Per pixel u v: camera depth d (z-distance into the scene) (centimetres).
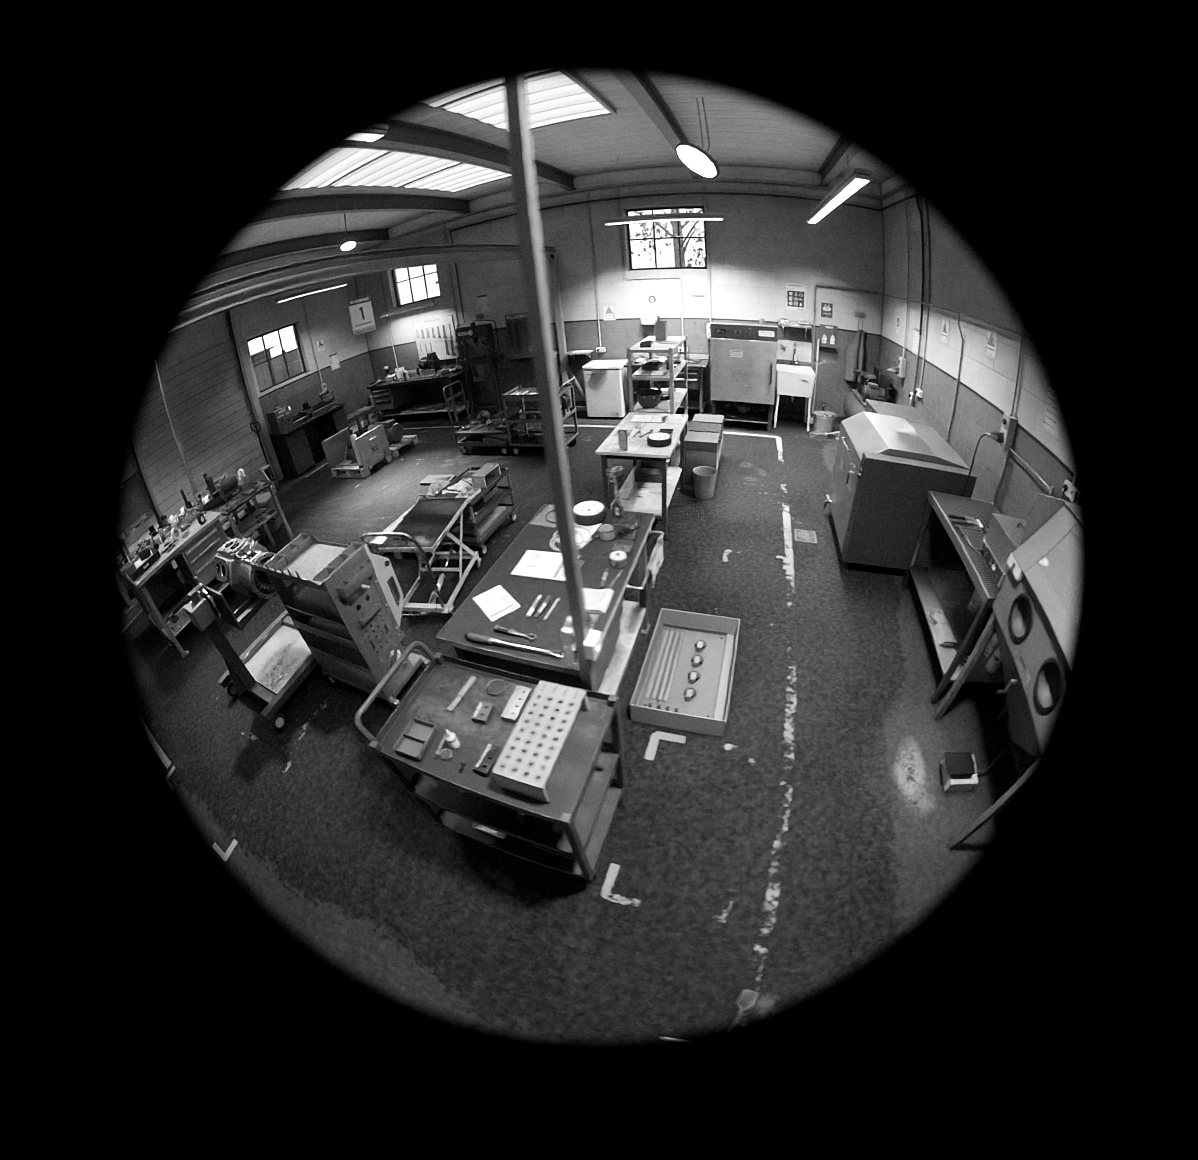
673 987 121.6
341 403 704.4
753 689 249.0
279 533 474.4
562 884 166.6
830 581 321.0
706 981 121.9
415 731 149.1
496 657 177.5
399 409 825.7
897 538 292.6
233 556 226.1
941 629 230.6
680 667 263.7
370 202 396.2
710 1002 112.9
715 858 170.5
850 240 452.3
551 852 166.9
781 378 557.2
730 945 134.4
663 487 357.6
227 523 508.5
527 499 472.3
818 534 374.9
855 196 407.7
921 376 378.0
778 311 553.5
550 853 167.3
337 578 203.1
